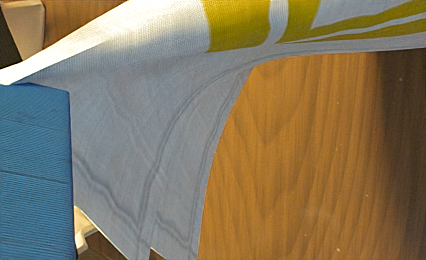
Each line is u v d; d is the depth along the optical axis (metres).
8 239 0.060
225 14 0.104
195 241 0.189
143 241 0.152
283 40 0.122
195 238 0.189
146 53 0.100
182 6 0.101
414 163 0.284
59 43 0.096
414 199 0.289
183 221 0.180
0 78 0.090
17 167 0.071
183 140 0.180
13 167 0.071
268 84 0.331
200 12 0.102
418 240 0.294
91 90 0.124
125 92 0.137
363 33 0.138
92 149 0.129
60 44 0.095
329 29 0.125
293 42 0.130
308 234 0.341
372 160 0.299
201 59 0.150
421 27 0.149
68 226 0.065
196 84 0.168
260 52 0.171
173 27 0.100
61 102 0.090
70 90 0.117
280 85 0.325
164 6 0.100
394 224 0.301
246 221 0.372
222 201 0.381
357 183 0.309
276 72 0.325
